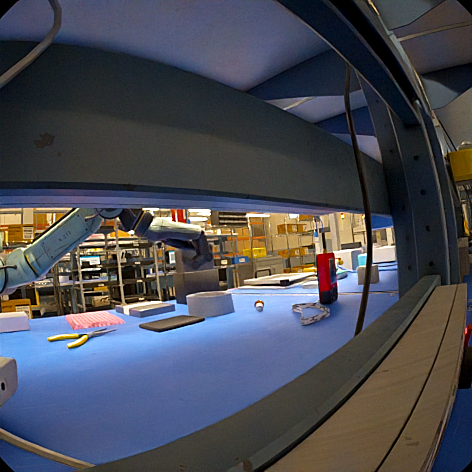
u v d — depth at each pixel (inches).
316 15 6.00
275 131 9.66
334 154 12.72
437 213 13.17
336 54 20.60
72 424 6.71
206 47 20.33
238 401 9.02
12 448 4.23
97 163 5.35
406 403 3.12
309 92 23.09
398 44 26.58
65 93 4.80
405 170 14.44
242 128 8.50
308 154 11.00
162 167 6.45
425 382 3.57
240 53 21.69
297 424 3.18
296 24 17.77
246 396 9.37
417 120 12.87
